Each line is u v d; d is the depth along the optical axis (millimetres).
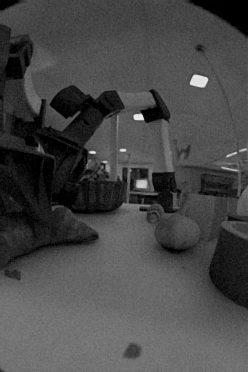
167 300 70
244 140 1621
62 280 92
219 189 5187
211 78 666
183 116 1739
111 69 961
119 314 62
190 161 4670
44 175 128
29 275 91
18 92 136
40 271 100
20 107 191
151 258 132
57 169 195
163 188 435
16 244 106
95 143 3781
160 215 314
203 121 1679
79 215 354
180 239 129
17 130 255
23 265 104
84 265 118
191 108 1434
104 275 104
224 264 68
